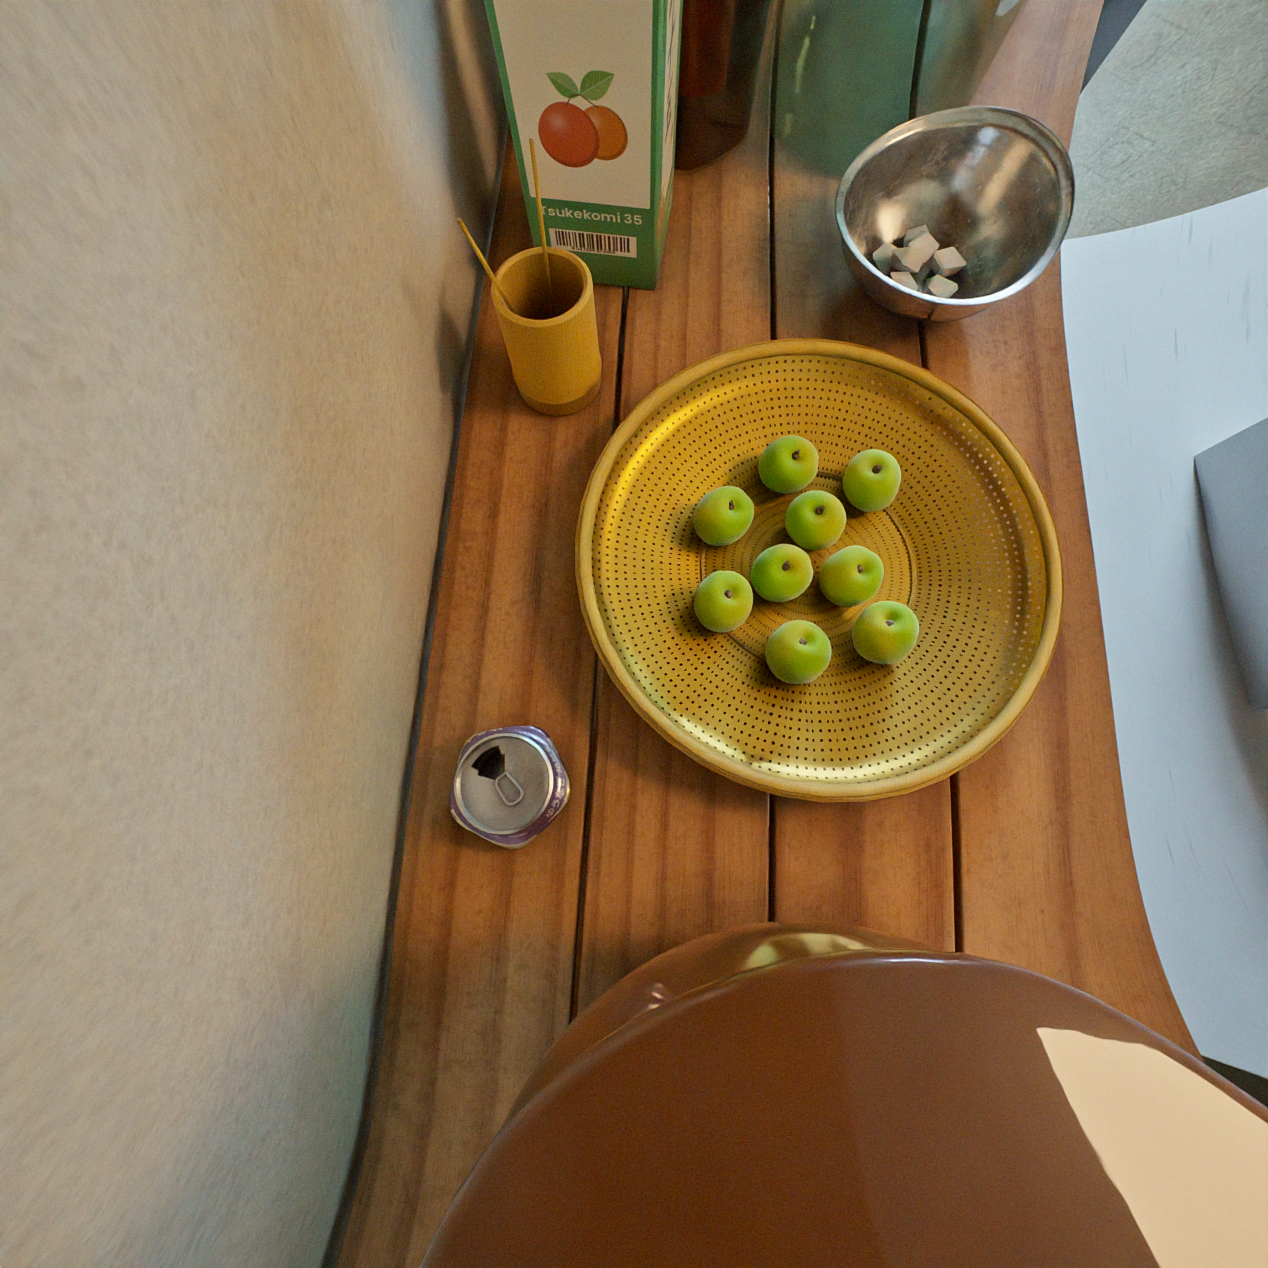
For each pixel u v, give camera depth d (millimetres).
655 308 485
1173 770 777
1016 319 481
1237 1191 146
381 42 338
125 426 181
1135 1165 144
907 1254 134
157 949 204
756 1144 141
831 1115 143
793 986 157
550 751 384
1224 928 737
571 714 412
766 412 448
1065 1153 142
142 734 191
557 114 368
